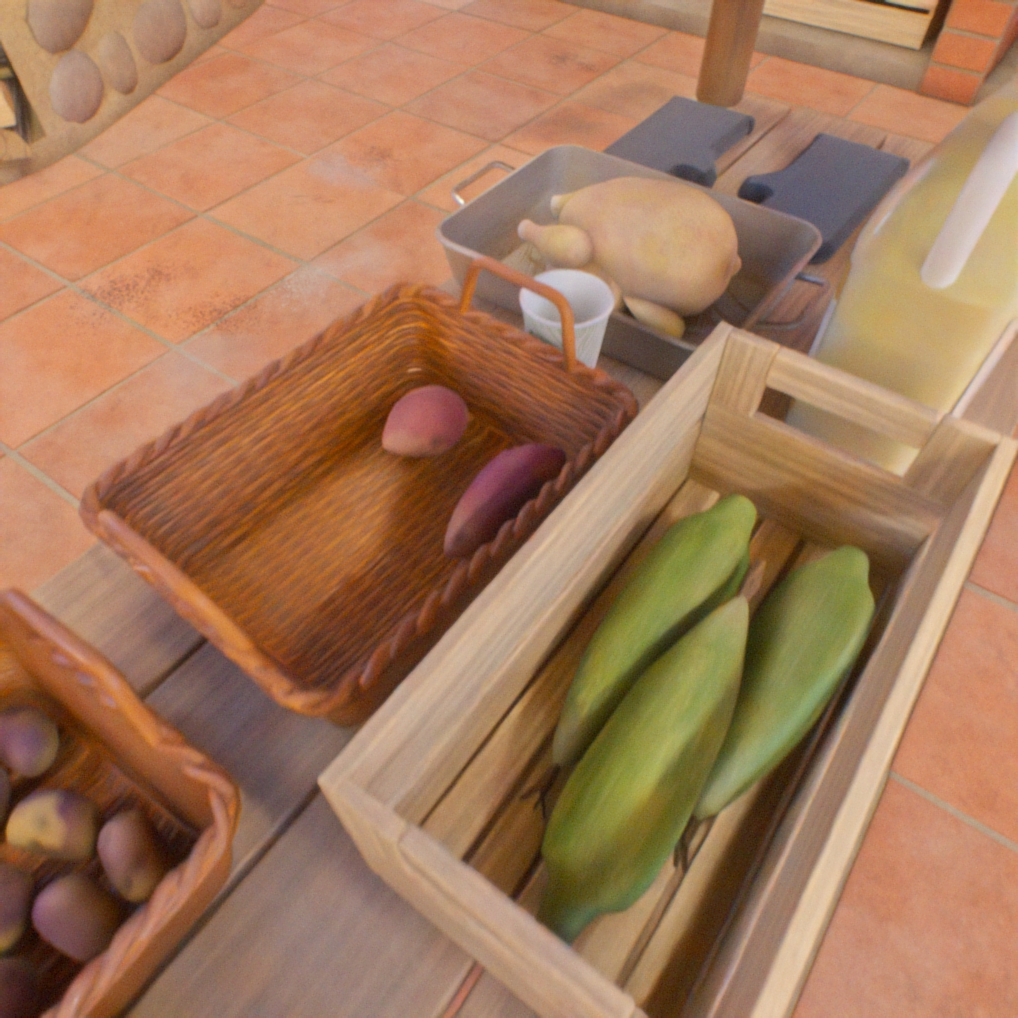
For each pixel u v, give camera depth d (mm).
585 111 1669
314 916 430
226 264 1291
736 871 437
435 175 1487
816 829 337
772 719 434
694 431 579
